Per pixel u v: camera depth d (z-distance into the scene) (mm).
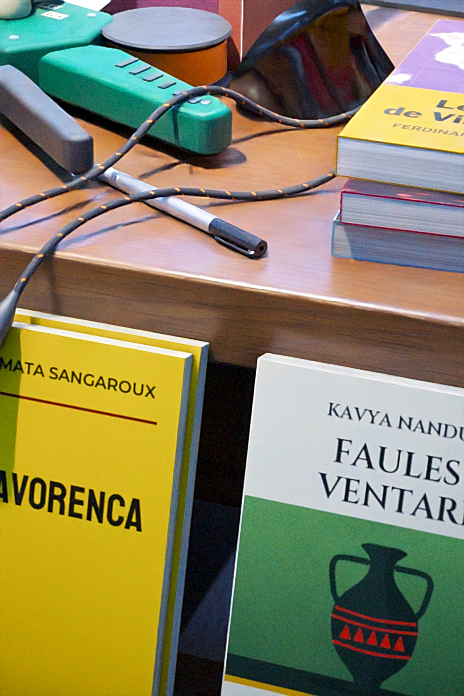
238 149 929
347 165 804
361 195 792
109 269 806
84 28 993
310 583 794
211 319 799
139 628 817
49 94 977
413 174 795
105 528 813
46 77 971
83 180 857
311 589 795
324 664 800
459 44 919
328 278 791
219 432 869
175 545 816
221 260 806
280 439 786
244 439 865
